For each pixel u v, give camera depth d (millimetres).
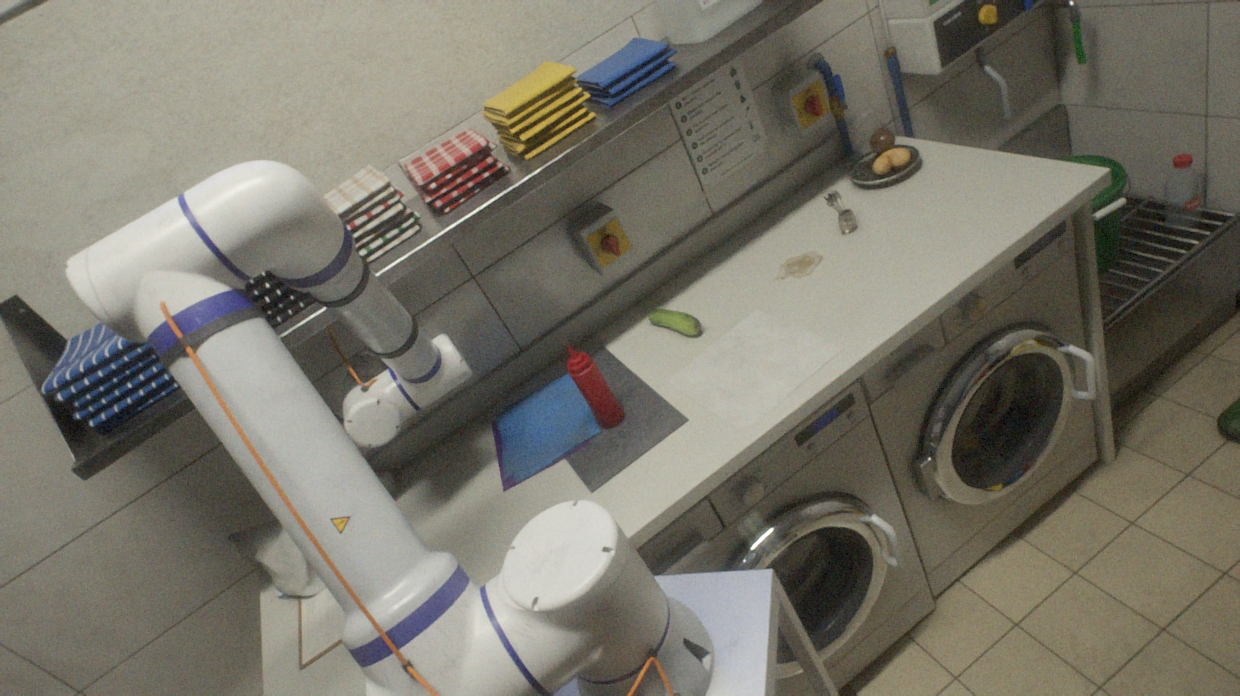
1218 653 1583
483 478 1586
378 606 847
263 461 839
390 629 835
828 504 1508
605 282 1828
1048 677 1678
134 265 819
